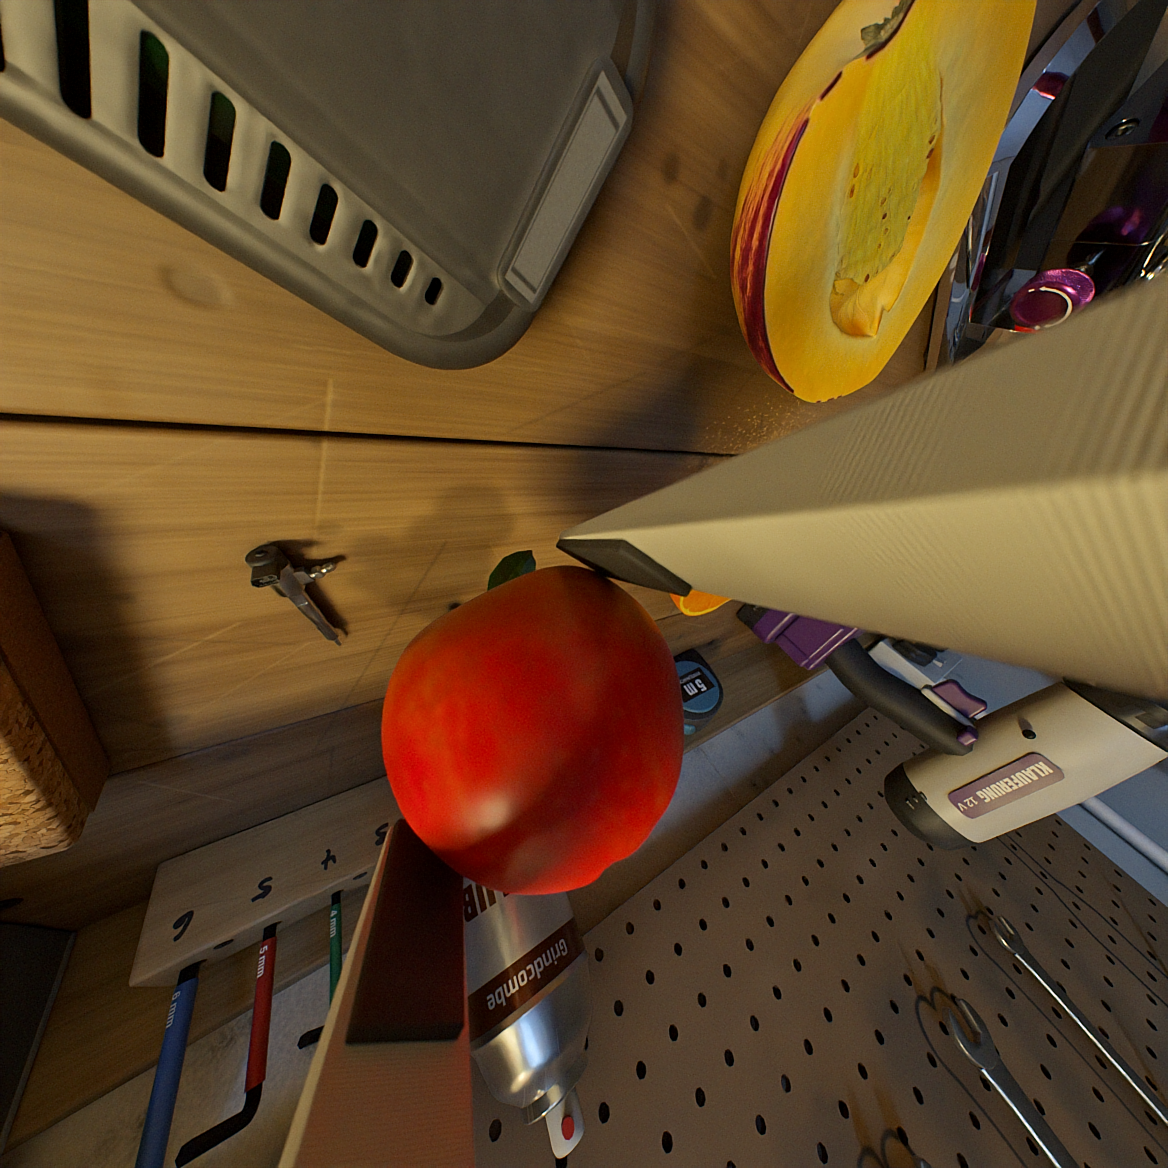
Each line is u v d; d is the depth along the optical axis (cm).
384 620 14.6
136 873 17.5
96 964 17.7
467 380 10.3
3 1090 14.3
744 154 9.9
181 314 7.0
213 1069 17.8
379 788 22.4
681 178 9.6
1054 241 14.7
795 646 32.0
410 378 9.6
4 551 7.6
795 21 8.6
